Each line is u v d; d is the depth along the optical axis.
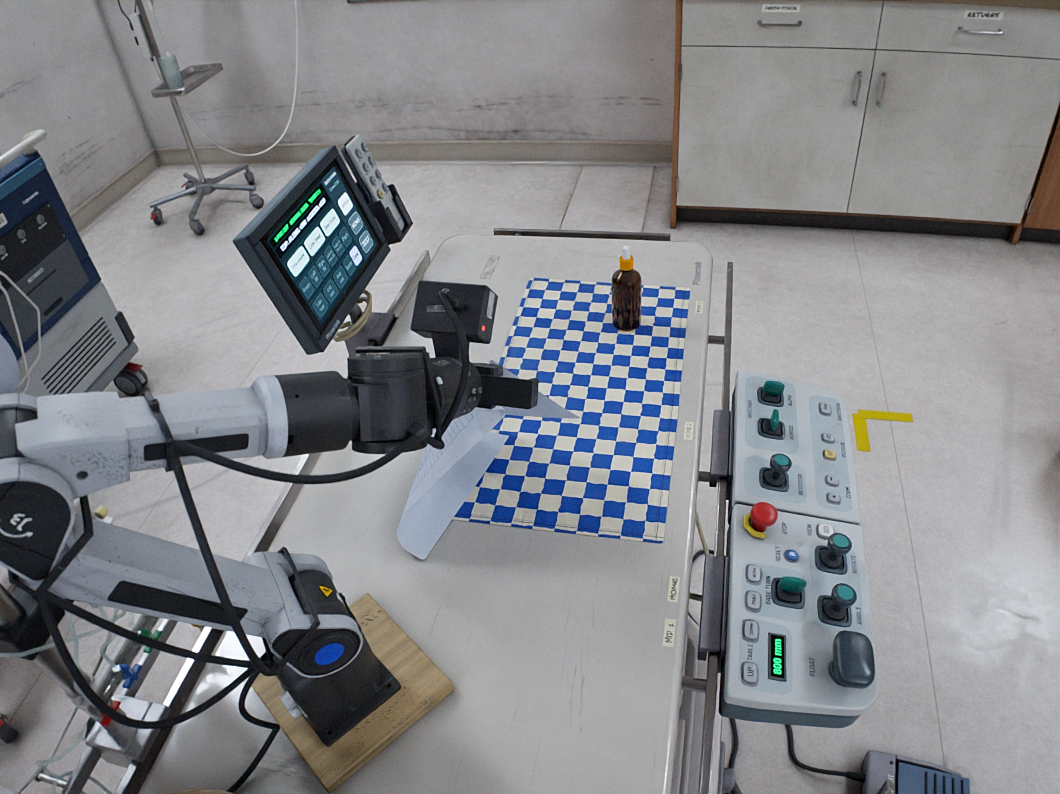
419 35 3.180
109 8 3.344
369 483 0.957
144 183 3.782
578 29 3.032
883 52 2.324
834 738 1.439
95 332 2.210
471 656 0.765
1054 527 1.748
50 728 1.581
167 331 2.716
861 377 2.208
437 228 3.094
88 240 3.358
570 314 1.188
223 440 0.484
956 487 1.871
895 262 2.644
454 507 0.913
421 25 3.148
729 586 0.799
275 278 1.024
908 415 2.074
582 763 0.674
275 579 0.621
